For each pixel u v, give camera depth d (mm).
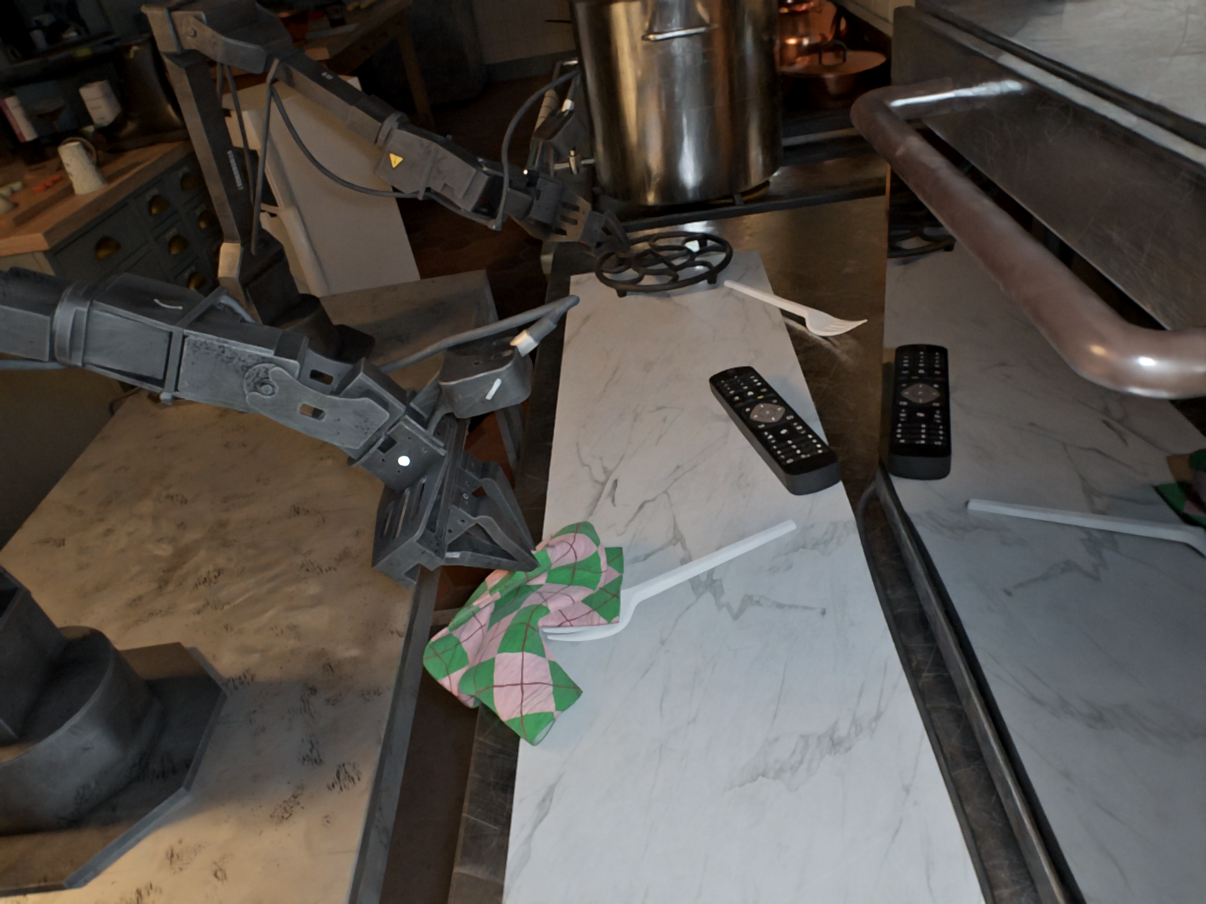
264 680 651
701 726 518
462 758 1281
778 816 462
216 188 933
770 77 1240
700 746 506
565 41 6768
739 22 1154
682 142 1227
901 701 510
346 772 569
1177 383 179
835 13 1753
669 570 635
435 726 1338
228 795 568
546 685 540
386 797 584
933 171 287
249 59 815
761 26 1184
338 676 643
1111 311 194
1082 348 191
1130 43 305
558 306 450
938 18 414
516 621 567
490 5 6614
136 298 439
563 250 1209
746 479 710
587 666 571
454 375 453
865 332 883
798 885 430
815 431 750
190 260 2378
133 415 1063
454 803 1219
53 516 896
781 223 1164
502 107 6123
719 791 480
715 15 1134
